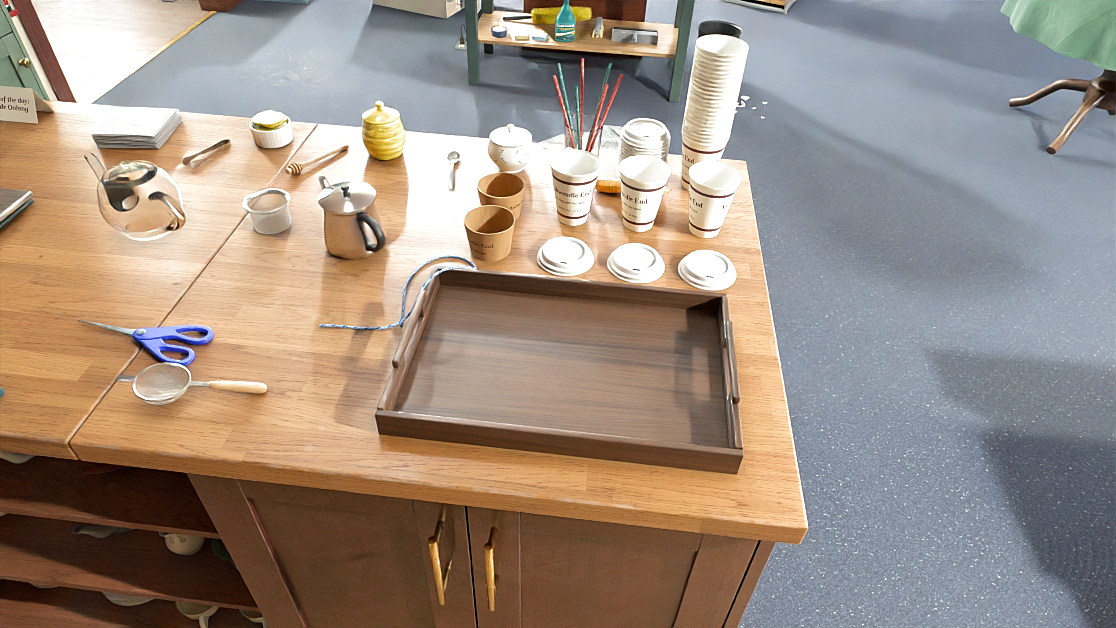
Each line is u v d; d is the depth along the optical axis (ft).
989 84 13.412
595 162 4.074
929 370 7.655
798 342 7.909
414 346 3.305
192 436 2.947
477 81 12.500
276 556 3.554
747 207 4.400
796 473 2.918
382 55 13.396
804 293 8.557
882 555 5.989
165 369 3.220
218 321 3.467
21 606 4.954
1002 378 7.605
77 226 4.003
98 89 11.917
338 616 3.947
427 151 4.772
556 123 11.600
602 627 3.680
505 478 2.848
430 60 13.304
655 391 3.192
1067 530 6.235
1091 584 5.860
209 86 12.151
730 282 3.820
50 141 4.691
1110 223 9.960
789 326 8.103
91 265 3.751
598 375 3.253
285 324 3.468
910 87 13.178
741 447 2.836
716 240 4.126
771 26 15.301
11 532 4.475
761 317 3.634
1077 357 7.892
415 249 3.957
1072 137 11.896
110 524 3.689
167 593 4.218
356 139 4.859
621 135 4.429
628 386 3.209
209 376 3.198
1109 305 8.597
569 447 2.900
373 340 3.407
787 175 10.624
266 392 3.140
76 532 4.128
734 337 3.515
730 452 2.823
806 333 8.025
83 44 13.275
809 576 5.822
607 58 13.678
